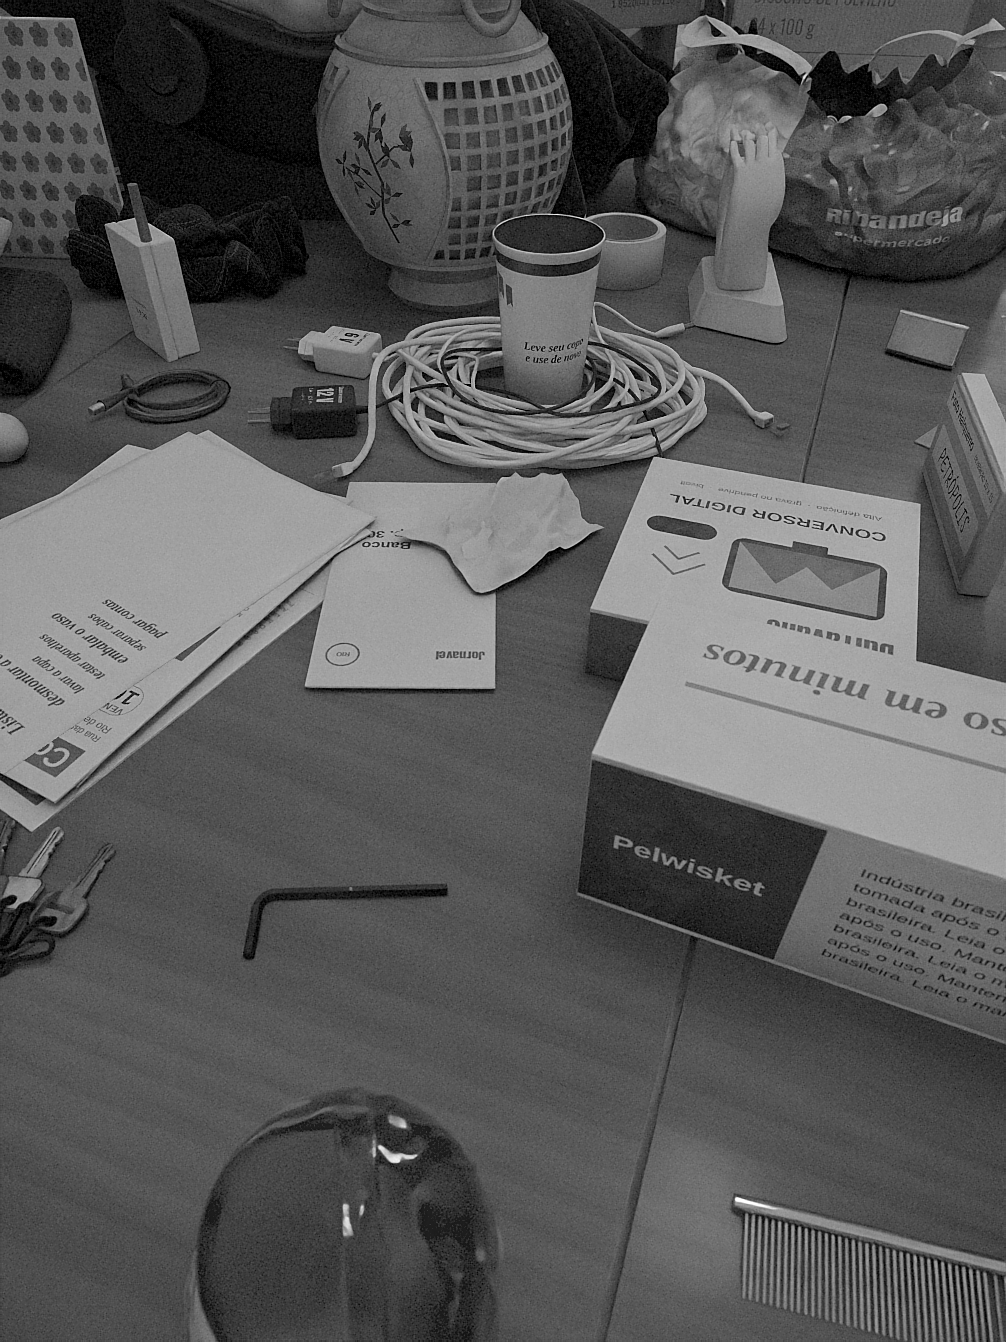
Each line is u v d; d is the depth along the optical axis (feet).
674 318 3.057
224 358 2.844
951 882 1.141
